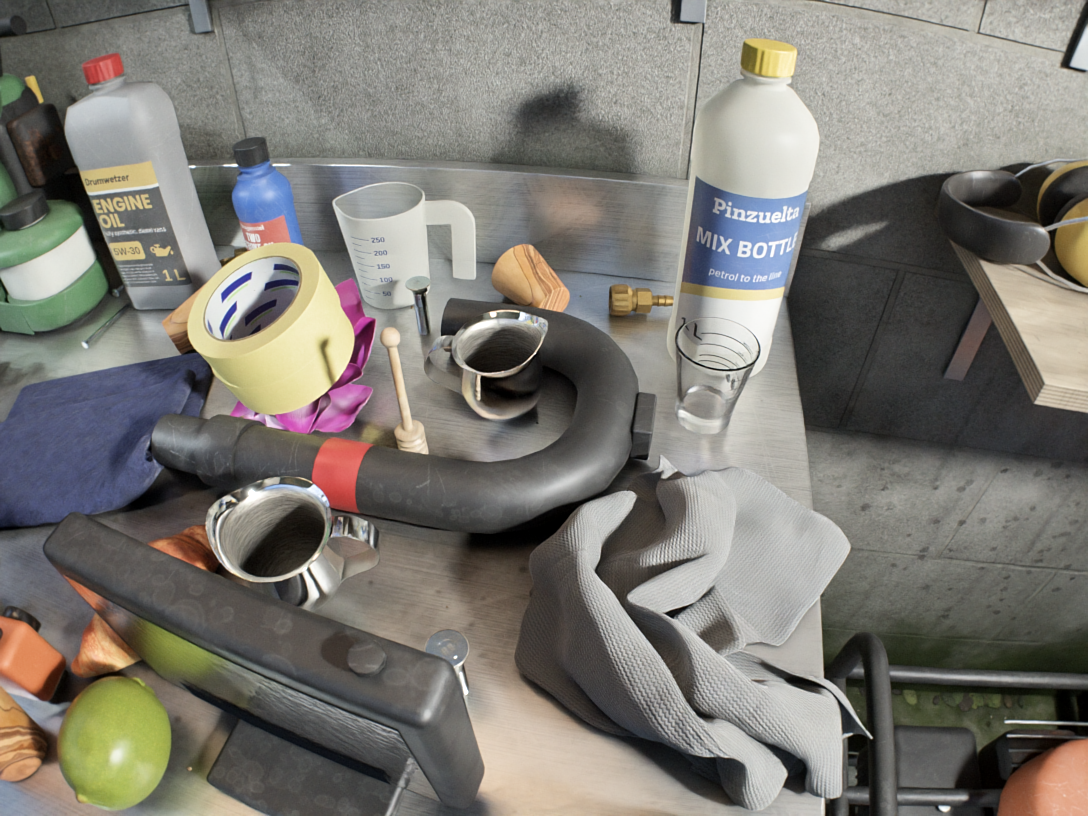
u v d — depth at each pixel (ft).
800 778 0.964
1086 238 1.246
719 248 1.437
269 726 0.836
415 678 0.607
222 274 1.480
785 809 0.927
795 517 1.356
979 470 2.376
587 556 1.112
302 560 1.277
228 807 0.920
